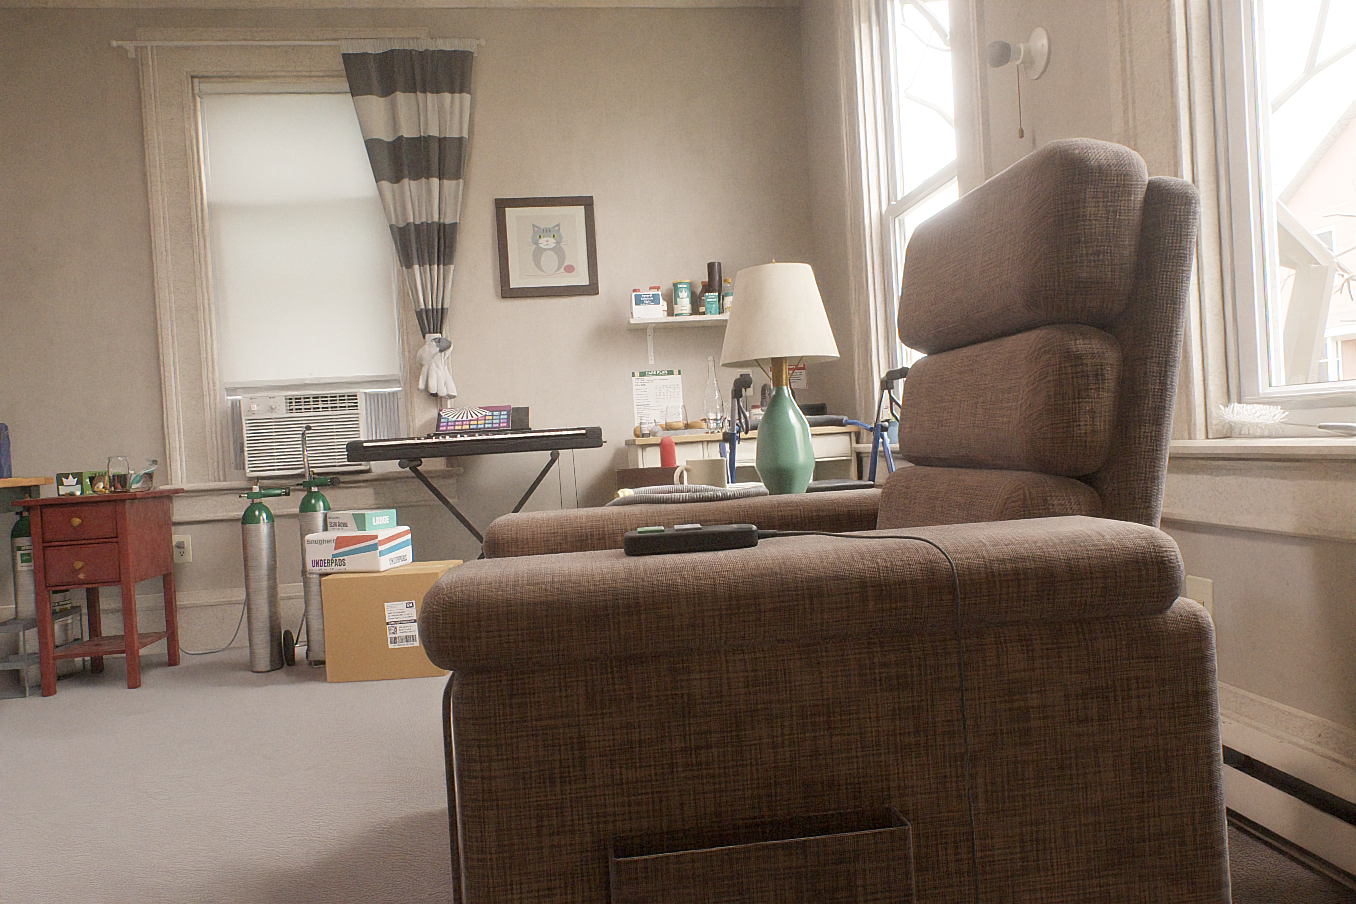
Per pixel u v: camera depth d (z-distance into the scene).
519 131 4.043
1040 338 1.092
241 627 3.895
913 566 0.853
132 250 3.857
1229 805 1.607
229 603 3.884
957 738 0.863
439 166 3.945
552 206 4.040
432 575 3.137
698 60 4.135
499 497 4.038
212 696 3.070
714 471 1.908
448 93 3.930
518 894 0.815
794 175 4.189
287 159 3.957
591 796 0.822
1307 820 1.438
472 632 0.800
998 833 0.868
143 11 3.859
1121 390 1.076
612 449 4.095
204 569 3.894
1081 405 1.061
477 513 4.027
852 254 3.596
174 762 2.402
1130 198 1.070
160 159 3.848
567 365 4.071
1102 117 1.977
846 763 0.850
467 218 4.018
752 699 0.839
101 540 3.238
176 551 3.876
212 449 3.884
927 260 1.388
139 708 2.975
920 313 1.391
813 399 4.203
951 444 1.288
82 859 1.834
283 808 2.032
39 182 3.814
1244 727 1.627
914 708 0.857
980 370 1.216
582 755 0.821
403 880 1.651
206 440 3.875
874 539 0.904
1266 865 1.524
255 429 3.849
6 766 2.463
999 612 0.862
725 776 0.837
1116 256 1.065
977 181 2.497
